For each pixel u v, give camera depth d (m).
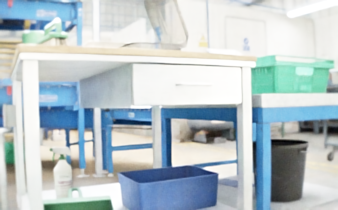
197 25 5.925
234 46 6.278
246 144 1.278
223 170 3.259
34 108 0.945
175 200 1.340
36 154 0.947
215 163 2.266
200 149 4.845
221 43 6.148
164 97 1.128
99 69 1.260
